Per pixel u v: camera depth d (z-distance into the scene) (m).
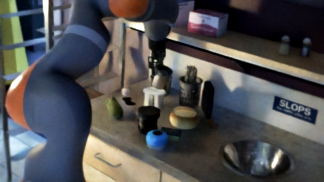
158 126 1.955
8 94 1.242
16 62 4.218
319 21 1.787
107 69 2.729
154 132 1.793
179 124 1.932
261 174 1.858
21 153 2.606
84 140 1.262
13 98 1.218
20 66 4.303
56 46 1.294
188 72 2.118
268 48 1.827
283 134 1.971
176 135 1.837
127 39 2.554
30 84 1.209
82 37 1.295
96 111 2.047
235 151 1.866
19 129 2.529
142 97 2.228
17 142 3.547
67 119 1.187
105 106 2.102
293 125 1.978
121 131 1.890
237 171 1.667
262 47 1.834
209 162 1.714
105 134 1.869
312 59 1.733
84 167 2.068
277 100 1.996
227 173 1.653
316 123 1.907
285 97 1.967
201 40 1.869
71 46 1.283
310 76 1.607
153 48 1.884
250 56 1.741
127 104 2.135
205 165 1.692
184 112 1.989
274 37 1.927
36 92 1.189
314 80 1.609
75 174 1.303
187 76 2.127
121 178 1.916
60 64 1.274
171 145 1.812
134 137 1.851
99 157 1.924
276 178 1.643
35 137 3.634
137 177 1.848
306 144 1.902
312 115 1.909
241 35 1.981
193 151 1.781
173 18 1.770
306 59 1.728
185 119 1.924
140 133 1.886
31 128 1.228
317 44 1.816
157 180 1.775
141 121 1.866
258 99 2.057
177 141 1.846
